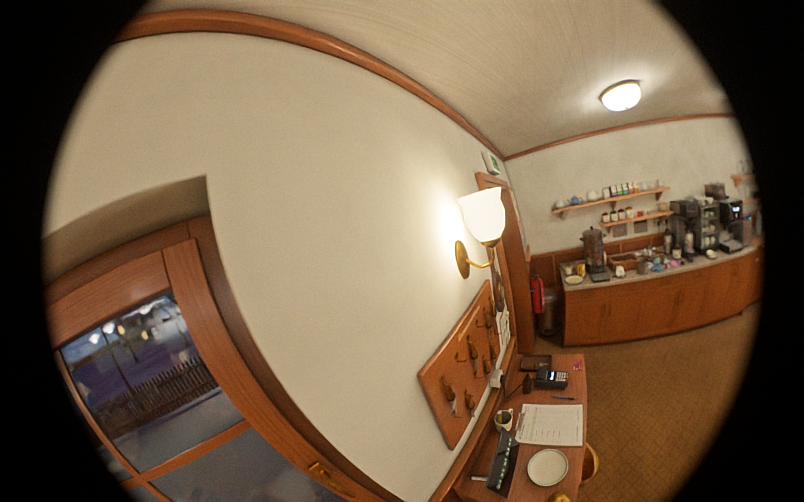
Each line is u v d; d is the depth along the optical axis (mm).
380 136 395
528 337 1931
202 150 136
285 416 260
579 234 1799
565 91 611
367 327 302
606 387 950
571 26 182
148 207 104
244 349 249
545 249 2149
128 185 62
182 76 80
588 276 1533
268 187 210
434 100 639
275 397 265
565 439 382
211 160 148
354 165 328
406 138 476
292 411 279
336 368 247
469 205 480
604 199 1397
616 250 1496
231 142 166
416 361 378
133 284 103
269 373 271
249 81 170
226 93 146
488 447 524
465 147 898
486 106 813
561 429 433
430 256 470
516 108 850
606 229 1540
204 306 197
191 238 192
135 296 104
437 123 675
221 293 238
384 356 318
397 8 218
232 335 238
